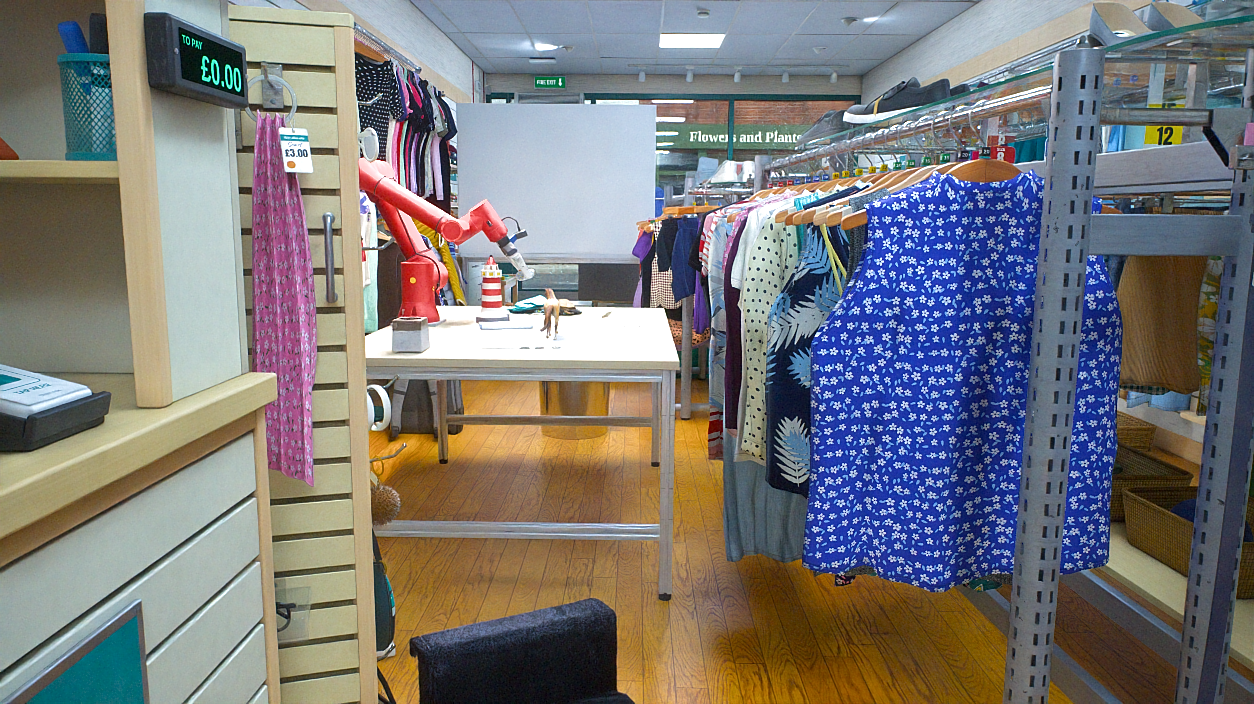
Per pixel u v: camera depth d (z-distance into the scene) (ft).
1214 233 3.558
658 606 7.973
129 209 2.445
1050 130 3.508
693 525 10.082
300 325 3.688
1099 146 12.306
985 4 20.998
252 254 3.595
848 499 4.494
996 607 5.727
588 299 27.308
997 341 4.373
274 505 4.008
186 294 2.682
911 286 4.318
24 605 1.927
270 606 3.205
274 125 3.586
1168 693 6.573
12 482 1.830
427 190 17.240
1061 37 17.009
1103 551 4.531
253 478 3.080
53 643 2.040
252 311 3.636
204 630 2.739
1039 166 5.197
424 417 14.064
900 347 4.359
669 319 15.970
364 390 4.054
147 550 2.412
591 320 10.694
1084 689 4.735
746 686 6.622
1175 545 6.080
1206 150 3.820
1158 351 6.032
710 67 30.874
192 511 2.656
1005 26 19.840
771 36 25.700
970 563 4.543
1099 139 12.273
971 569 4.551
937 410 4.414
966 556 4.539
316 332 3.865
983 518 4.514
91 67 2.581
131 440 2.230
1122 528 6.963
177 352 2.633
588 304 21.336
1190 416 11.490
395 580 8.494
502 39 26.328
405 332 8.011
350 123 3.857
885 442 4.436
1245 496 3.695
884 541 4.510
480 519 10.223
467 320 10.588
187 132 2.678
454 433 14.145
